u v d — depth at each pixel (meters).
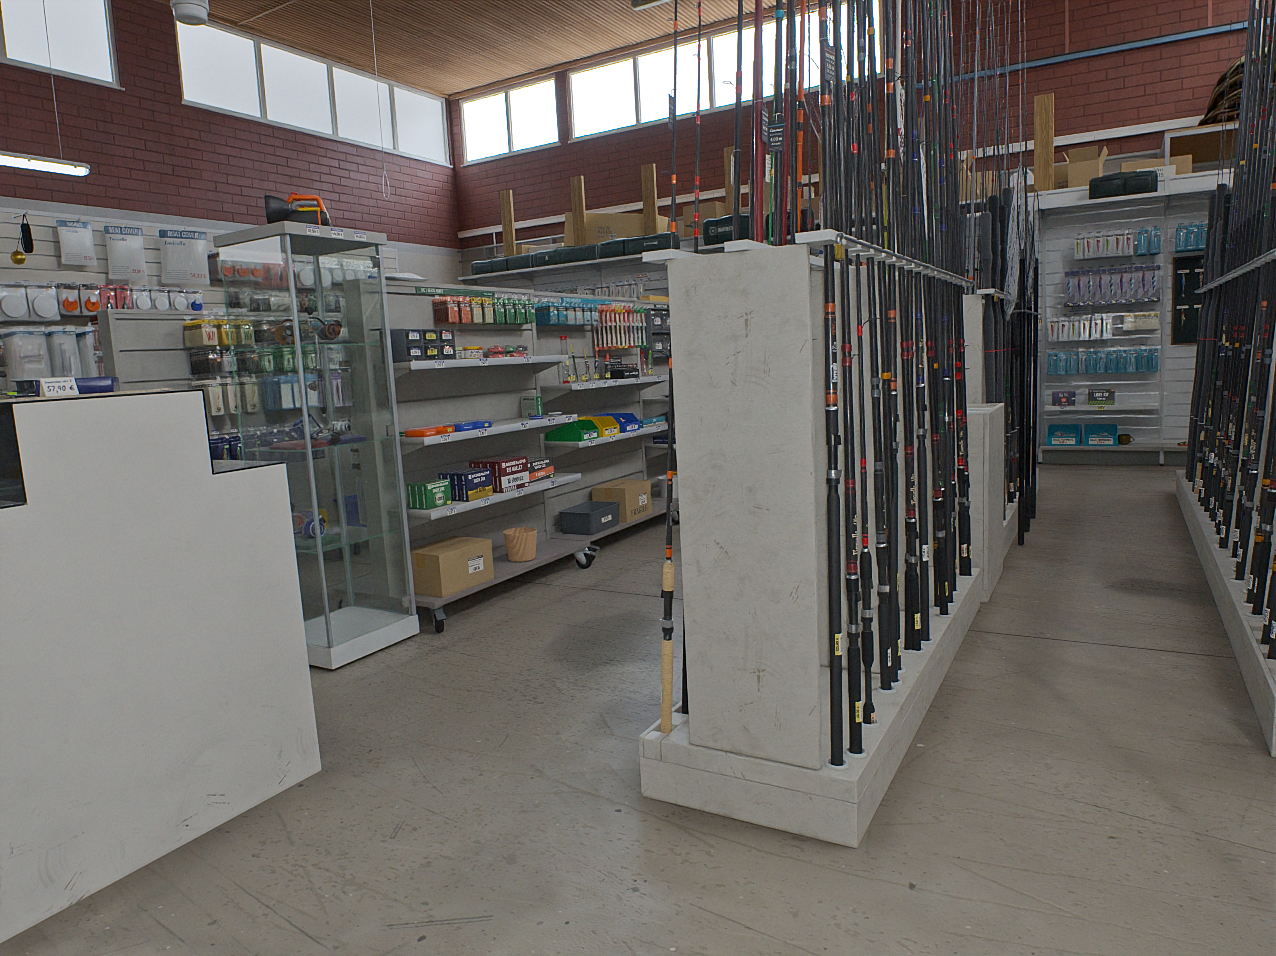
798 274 1.576
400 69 10.429
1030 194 6.594
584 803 1.911
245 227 8.918
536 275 9.103
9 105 6.926
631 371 4.622
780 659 1.712
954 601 2.752
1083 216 6.431
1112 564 3.633
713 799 1.831
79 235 5.685
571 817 1.854
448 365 3.260
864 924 1.451
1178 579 3.355
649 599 3.507
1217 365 3.873
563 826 1.819
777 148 1.784
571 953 1.420
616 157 10.406
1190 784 1.829
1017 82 8.075
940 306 2.614
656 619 3.234
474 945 1.452
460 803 1.938
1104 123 7.761
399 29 9.176
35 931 1.531
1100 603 3.115
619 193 10.460
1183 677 2.402
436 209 11.427
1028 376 4.236
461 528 3.645
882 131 8.779
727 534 1.732
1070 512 4.754
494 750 2.200
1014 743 2.075
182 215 8.301
